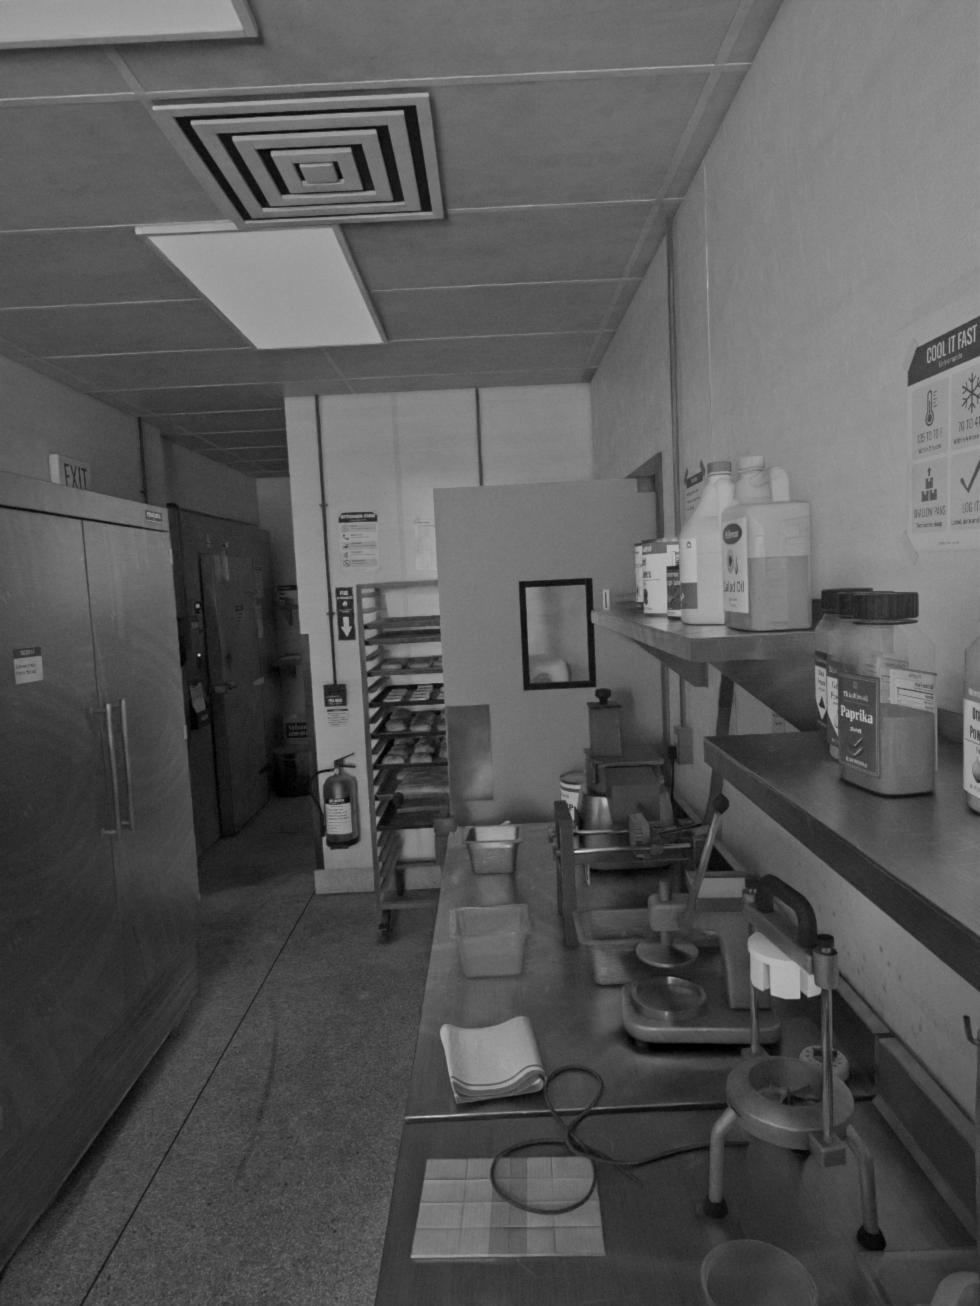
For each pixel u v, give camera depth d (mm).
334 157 1970
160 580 3042
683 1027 1420
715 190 2029
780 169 1598
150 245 2425
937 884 605
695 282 2254
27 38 1518
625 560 2905
